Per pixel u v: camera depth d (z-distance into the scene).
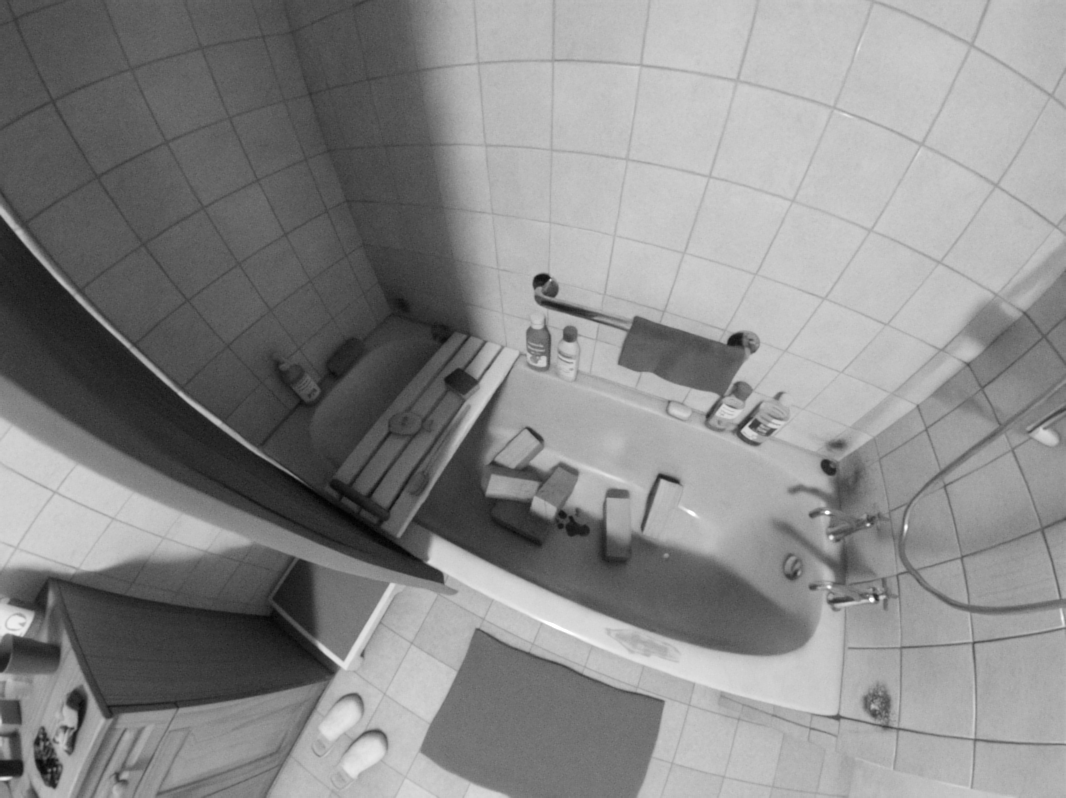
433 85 0.492
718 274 0.583
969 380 0.414
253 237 0.611
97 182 0.276
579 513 1.138
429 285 0.968
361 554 0.498
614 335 0.825
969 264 0.324
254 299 0.672
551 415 1.135
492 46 0.410
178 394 0.527
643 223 0.572
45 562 0.286
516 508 1.061
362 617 0.912
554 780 0.704
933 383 0.494
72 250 0.278
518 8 0.352
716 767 0.700
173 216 0.429
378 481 0.750
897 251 0.385
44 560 0.285
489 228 0.722
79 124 0.205
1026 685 0.148
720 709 0.813
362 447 0.796
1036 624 0.174
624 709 0.832
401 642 0.951
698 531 1.079
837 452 0.769
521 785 0.692
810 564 0.663
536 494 1.004
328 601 0.932
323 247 0.806
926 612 0.363
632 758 0.737
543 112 0.479
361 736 0.740
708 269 0.585
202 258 0.518
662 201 0.525
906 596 0.419
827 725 0.434
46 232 0.227
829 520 0.689
